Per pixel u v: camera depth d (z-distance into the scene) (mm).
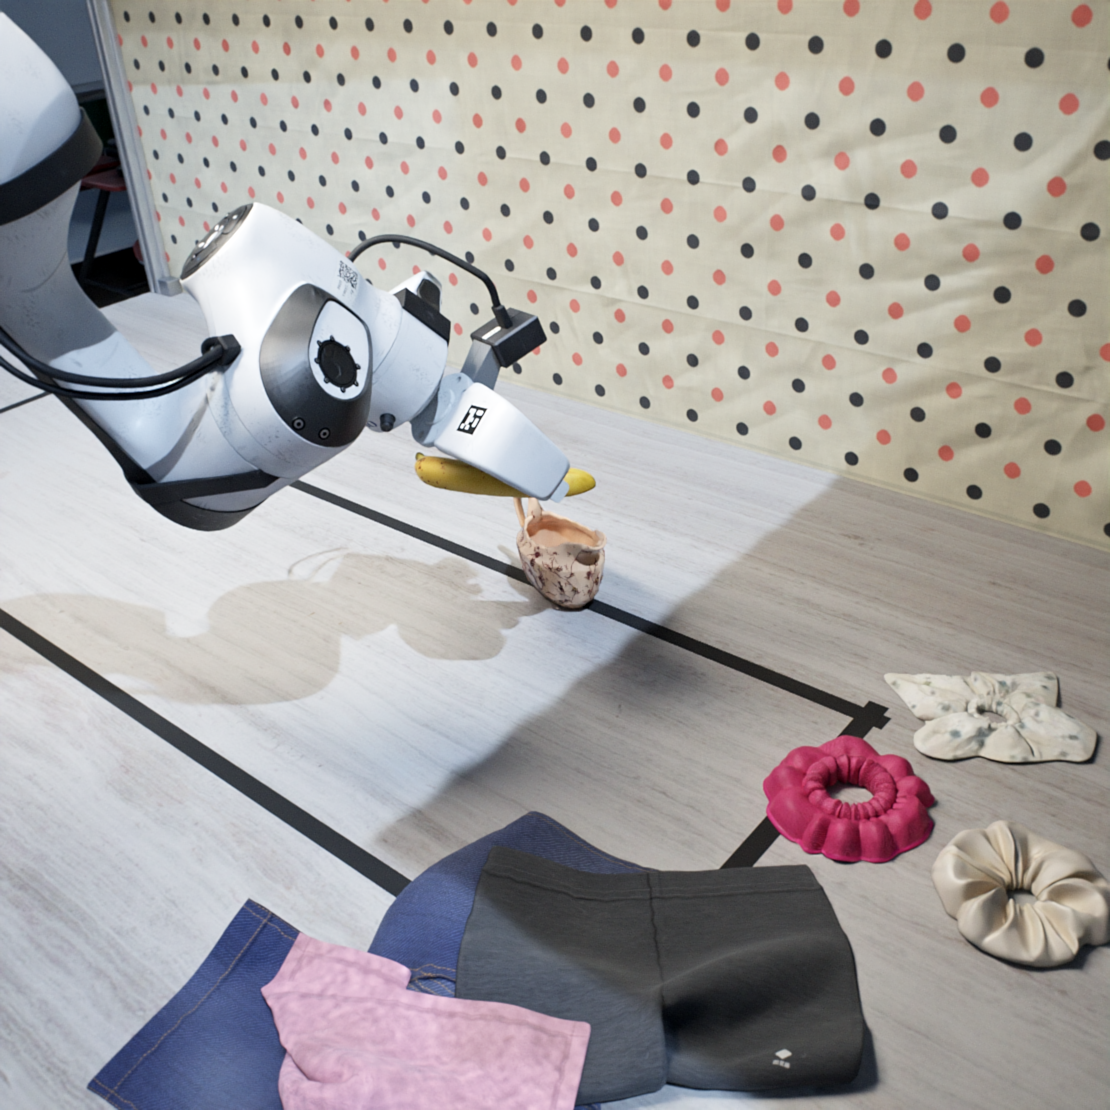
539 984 706
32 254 660
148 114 1869
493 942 727
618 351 1442
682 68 1214
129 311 1957
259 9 1592
